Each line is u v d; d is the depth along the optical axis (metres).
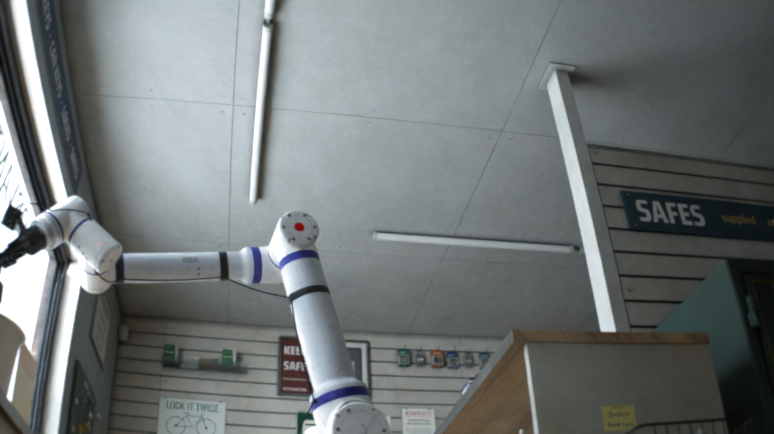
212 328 4.835
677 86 3.190
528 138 3.459
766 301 1.866
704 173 2.905
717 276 1.954
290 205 3.814
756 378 1.719
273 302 4.652
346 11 2.800
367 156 3.521
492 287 4.607
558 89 3.026
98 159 3.436
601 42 2.970
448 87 3.165
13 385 2.682
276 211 3.852
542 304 4.830
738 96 3.246
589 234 2.641
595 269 2.568
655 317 2.436
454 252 4.251
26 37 2.347
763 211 2.840
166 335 4.734
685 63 3.071
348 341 4.967
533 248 4.180
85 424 3.303
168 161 3.479
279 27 2.847
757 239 2.743
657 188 2.795
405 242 4.143
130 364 4.559
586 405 1.584
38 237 1.812
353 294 4.602
